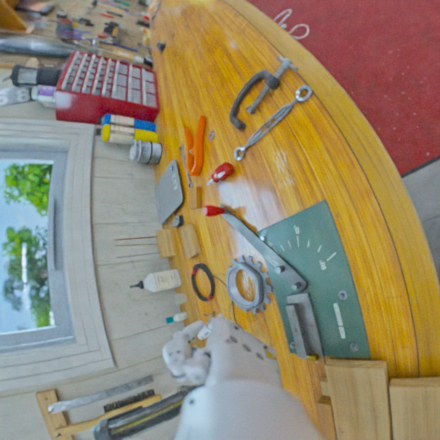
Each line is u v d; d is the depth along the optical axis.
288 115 0.291
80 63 0.581
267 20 0.291
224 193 0.437
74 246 0.519
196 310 0.568
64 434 0.246
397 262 0.179
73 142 0.621
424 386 0.112
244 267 0.363
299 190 0.290
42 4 0.606
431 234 0.623
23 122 0.491
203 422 0.065
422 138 0.612
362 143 0.206
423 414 0.102
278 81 0.285
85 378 0.395
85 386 0.383
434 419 0.090
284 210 0.314
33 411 0.260
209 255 0.495
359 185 0.215
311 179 0.272
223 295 0.456
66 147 0.645
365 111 0.820
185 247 0.558
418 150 0.638
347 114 0.215
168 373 0.545
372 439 0.138
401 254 0.175
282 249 0.313
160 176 0.754
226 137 0.422
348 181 0.227
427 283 0.148
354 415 0.169
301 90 0.265
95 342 0.452
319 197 0.263
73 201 0.560
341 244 0.235
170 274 0.626
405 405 0.122
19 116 0.495
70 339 0.449
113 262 0.593
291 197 0.302
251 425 0.052
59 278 0.511
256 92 0.341
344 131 0.223
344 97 0.213
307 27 0.961
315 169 0.265
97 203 0.625
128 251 0.639
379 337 0.187
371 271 0.205
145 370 0.509
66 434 0.249
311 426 0.055
